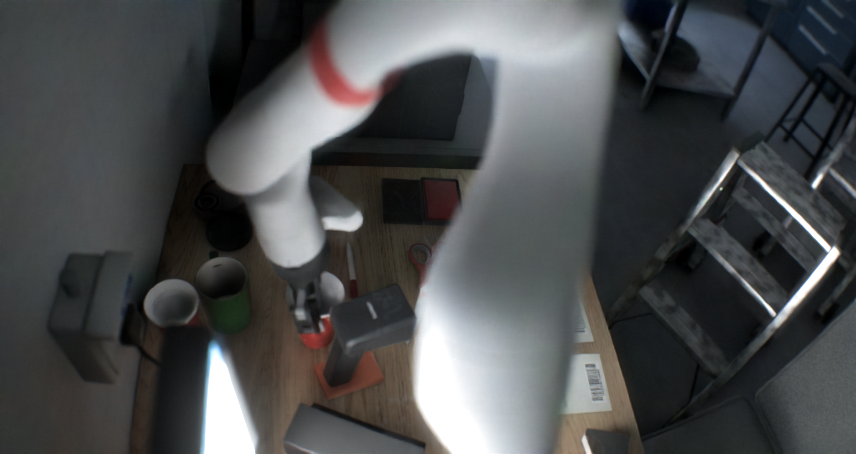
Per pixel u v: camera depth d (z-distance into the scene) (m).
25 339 0.408
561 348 0.291
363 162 1.201
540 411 0.297
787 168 1.343
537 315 0.279
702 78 2.810
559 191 0.285
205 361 0.331
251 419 0.731
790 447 1.012
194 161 1.160
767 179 1.283
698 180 2.478
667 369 1.741
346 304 0.705
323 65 0.331
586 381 0.842
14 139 0.389
